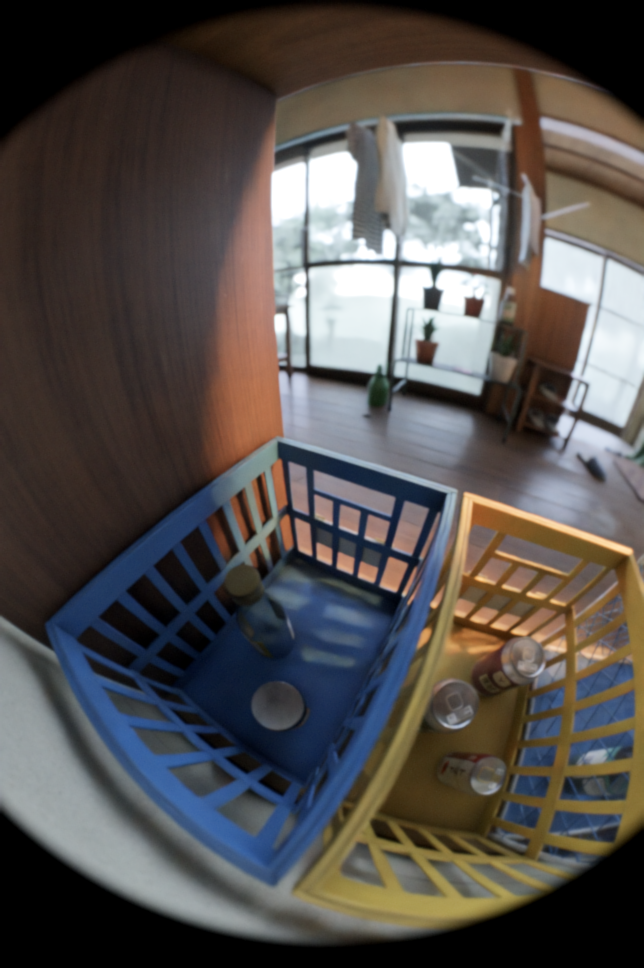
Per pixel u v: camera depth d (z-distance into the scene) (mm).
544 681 263
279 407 375
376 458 982
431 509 295
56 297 85
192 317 199
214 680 306
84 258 89
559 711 153
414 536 667
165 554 253
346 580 480
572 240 1163
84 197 57
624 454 1496
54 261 70
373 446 1056
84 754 58
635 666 89
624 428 1748
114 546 190
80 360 123
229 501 308
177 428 231
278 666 339
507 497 792
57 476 129
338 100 523
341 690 310
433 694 212
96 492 165
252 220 197
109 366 147
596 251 1063
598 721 156
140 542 203
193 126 72
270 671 331
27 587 104
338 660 352
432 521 304
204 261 180
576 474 914
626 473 911
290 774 193
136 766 58
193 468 265
